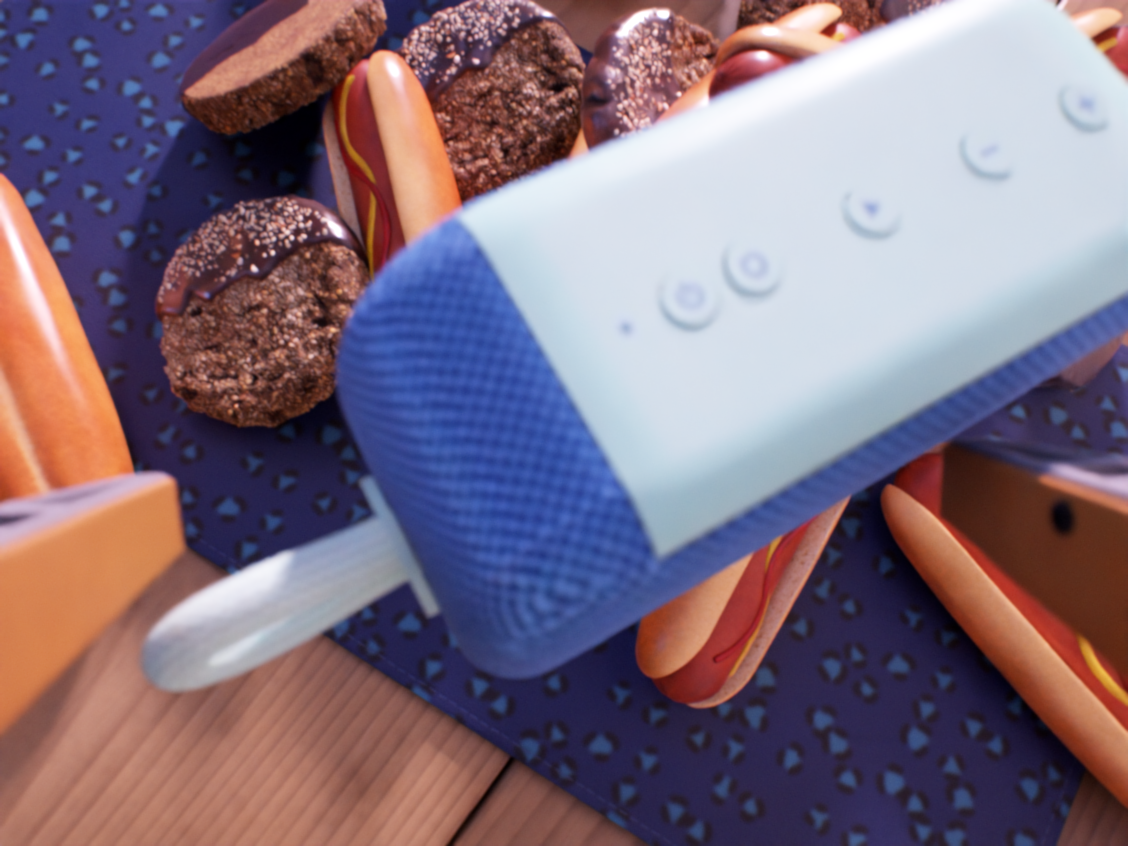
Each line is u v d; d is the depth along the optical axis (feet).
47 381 0.882
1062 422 1.040
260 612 0.286
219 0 1.141
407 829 0.887
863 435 0.246
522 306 0.244
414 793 0.897
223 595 0.286
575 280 0.246
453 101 1.026
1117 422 1.045
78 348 0.923
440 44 1.040
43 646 0.238
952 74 0.284
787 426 0.238
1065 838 0.921
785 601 0.895
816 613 0.959
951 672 0.950
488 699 0.914
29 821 0.869
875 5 1.046
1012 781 0.921
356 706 0.918
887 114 0.276
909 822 0.904
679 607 0.824
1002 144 0.275
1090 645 0.236
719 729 0.919
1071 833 0.922
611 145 0.273
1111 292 0.269
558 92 1.002
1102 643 0.230
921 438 0.260
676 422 0.235
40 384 0.878
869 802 0.907
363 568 0.305
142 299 1.018
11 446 0.862
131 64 1.107
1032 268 0.262
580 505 0.231
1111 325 0.278
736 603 0.843
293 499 0.962
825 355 0.245
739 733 0.919
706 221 0.257
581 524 0.230
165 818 0.877
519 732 0.907
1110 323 0.276
